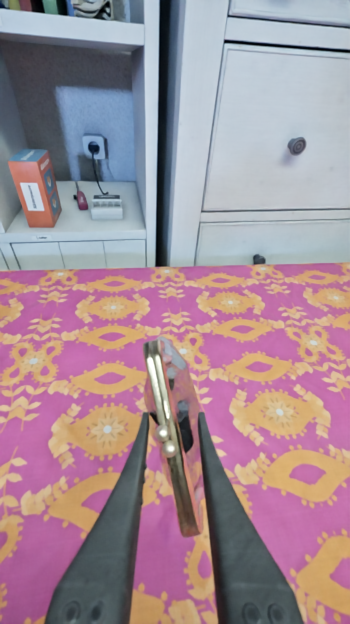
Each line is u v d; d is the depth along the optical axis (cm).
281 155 55.3
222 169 55.2
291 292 56.1
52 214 65.4
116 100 83.8
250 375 40.0
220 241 66.7
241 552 8.6
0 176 62.4
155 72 47.9
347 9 42.4
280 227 66.8
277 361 42.3
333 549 25.8
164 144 68.0
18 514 26.5
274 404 36.7
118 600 7.6
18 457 30.2
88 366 39.7
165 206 73.4
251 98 47.9
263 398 37.3
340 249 74.9
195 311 50.0
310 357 43.3
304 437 33.6
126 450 31.3
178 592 23.2
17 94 79.3
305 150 55.4
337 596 23.6
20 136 77.8
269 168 56.6
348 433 34.3
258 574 8.0
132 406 35.4
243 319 49.1
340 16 42.8
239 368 40.9
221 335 45.8
